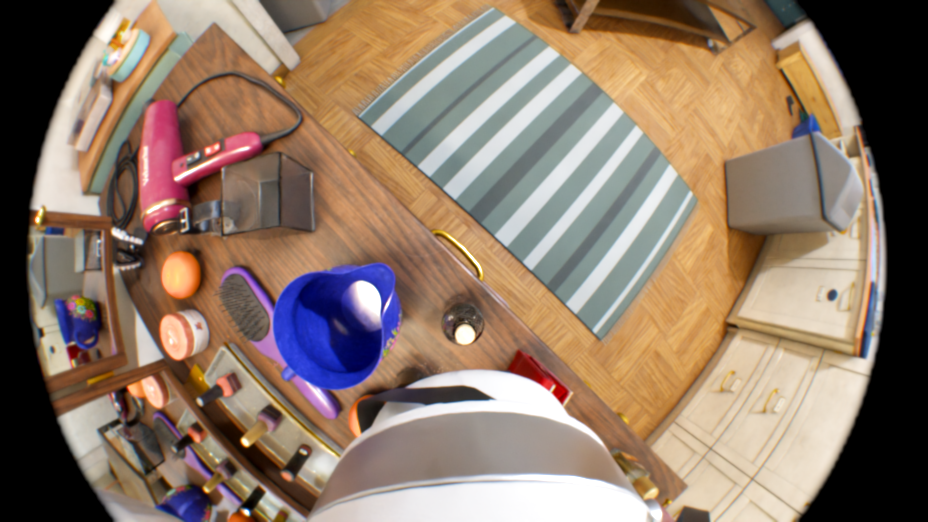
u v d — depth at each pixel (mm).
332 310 311
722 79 1107
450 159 1064
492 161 1069
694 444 838
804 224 663
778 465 408
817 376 459
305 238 321
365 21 1042
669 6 924
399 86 1051
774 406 602
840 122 704
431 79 1054
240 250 319
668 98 1095
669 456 904
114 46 187
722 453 685
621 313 1098
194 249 316
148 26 245
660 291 1109
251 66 312
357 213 323
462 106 1061
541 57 1066
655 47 1088
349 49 1044
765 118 1125
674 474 348
